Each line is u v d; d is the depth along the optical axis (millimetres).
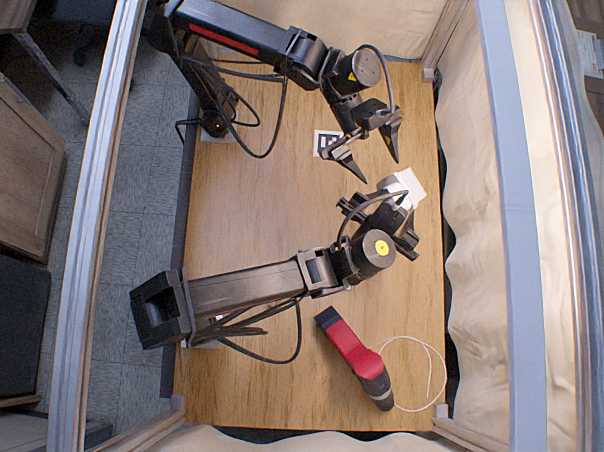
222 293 623
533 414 425
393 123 796
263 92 1170
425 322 1026
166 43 773
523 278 461
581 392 463
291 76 748
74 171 1936
